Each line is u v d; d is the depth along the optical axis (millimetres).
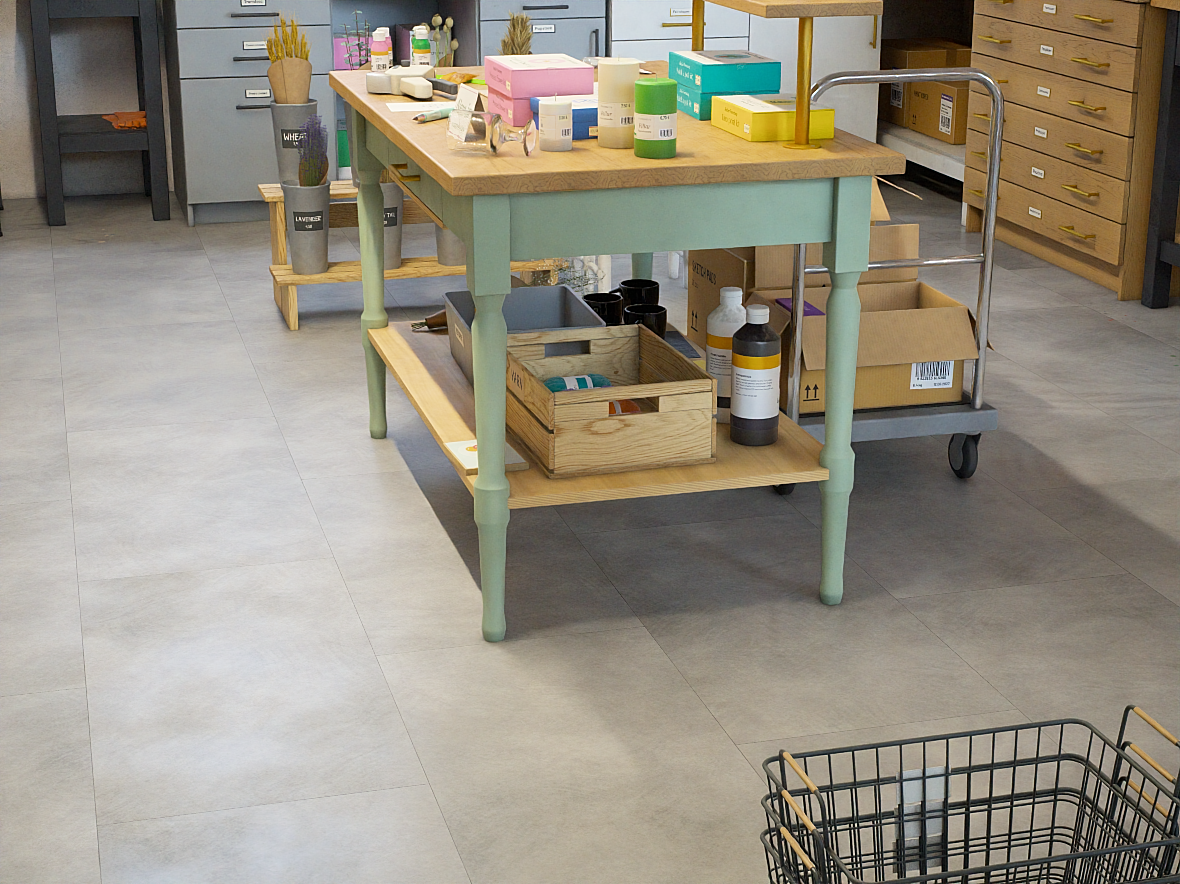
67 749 2932
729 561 3665
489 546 3251
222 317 5412
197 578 3582
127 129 6637
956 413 3999
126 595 3504
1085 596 3504
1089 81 5655
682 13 6787
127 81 7032
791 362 3881
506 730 2993
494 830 2701
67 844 2663
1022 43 5994
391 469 4172
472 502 3974
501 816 2738
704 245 3204
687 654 3262
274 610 3439
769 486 4070
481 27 6617
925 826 2341
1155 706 3075
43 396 4686
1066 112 5770
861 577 3589
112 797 2790
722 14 6827
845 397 3340
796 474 3364
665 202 3164
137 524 3851
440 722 3019
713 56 3608
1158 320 5390
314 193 5212
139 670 3200
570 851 2647
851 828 2315
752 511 3925
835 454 3370
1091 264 5828
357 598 3492
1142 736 2976
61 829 2702
